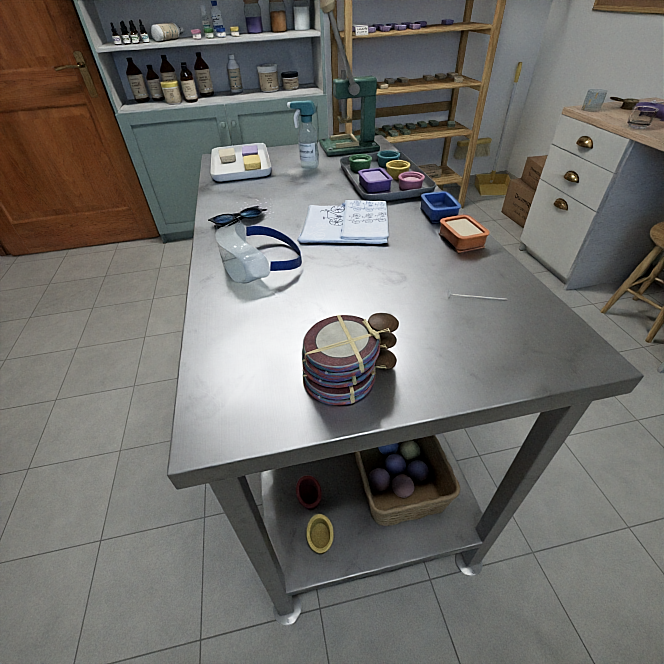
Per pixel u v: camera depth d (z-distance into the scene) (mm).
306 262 785
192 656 1013
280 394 535
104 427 1559
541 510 1249
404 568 1143
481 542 986
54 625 1075
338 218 911
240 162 1240
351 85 1153
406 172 1029
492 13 2454
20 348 1932
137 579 1151
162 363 1813
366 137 1284
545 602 1067
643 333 1828
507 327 617
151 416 1590
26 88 2052
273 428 495
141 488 1361
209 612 1082
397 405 513
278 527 1034
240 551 1196
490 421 528
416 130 2638
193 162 2358
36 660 1020
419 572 1134
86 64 2038
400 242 828
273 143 2381
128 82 2287
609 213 1807
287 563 969
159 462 1433
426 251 797
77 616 1088
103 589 1135
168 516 1285
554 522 1220
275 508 1072
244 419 507
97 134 2263
